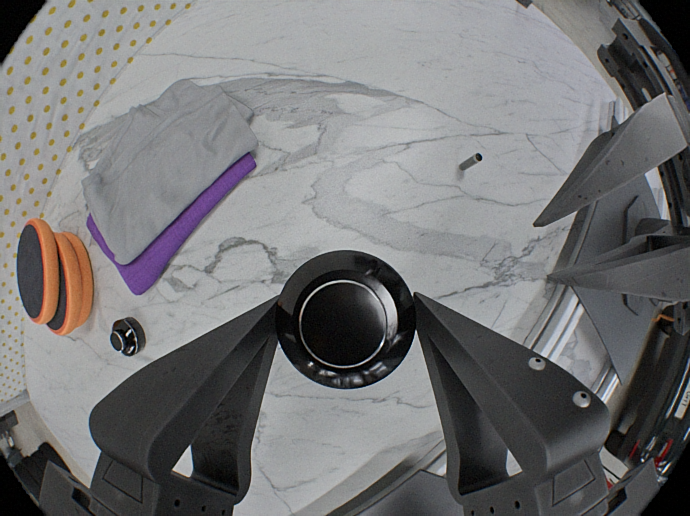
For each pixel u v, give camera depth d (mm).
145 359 257
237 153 229
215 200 242
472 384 51
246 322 74
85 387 252
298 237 261
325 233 262
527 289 275
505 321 275
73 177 241
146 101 245
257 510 271
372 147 261
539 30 266
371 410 271
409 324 83
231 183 243
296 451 269
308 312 73
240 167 241
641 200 228
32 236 156
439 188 266
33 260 157
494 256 271
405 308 83
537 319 277
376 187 263
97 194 200
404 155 263
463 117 264
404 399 272
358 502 277
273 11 248
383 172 263
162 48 241
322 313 73
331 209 262
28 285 156
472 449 53
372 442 273
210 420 62
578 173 63
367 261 87
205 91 247
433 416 275
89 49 144
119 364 255
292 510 273
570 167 274
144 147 223
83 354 251
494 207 269
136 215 211
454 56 261
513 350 51
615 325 239
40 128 148
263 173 257
